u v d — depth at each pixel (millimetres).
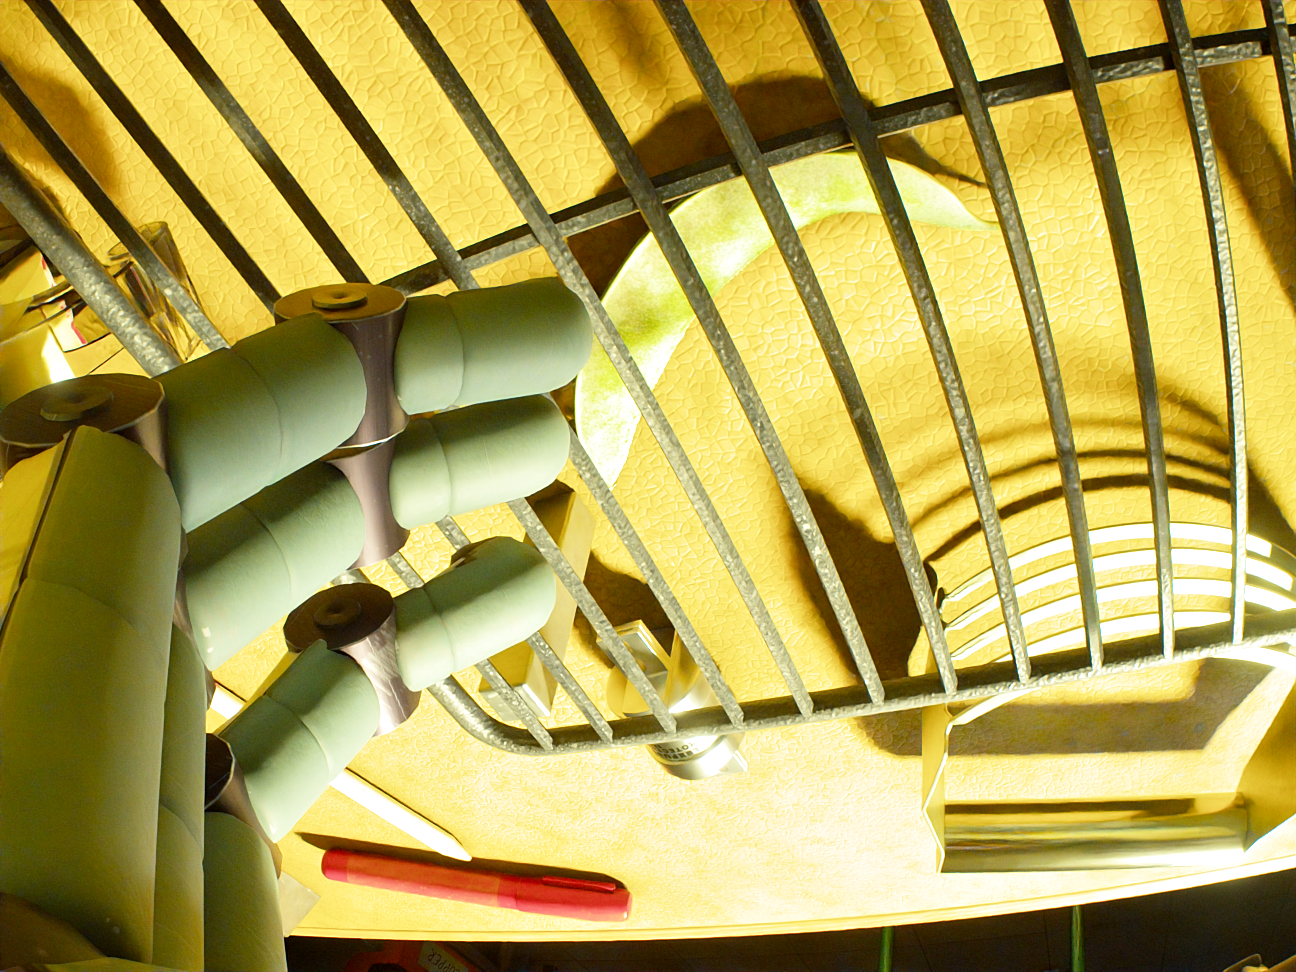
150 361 158
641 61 159
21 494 69
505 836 394
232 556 102
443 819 395
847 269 180
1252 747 249
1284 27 70
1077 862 256
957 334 183
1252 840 227
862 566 239
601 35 156
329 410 95
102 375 84
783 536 239
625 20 153
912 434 206
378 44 166
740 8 146
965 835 268
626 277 186
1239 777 261
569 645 291
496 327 105
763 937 2429
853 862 351
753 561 248
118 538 64
